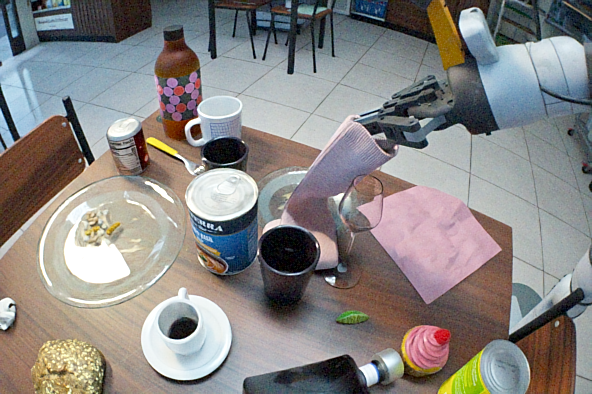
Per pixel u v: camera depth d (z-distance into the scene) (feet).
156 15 12.163
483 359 0.990
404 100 1.012
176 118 2.070
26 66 9.693
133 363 1.293
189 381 1.267
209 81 7.800
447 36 0.780
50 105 7.404
